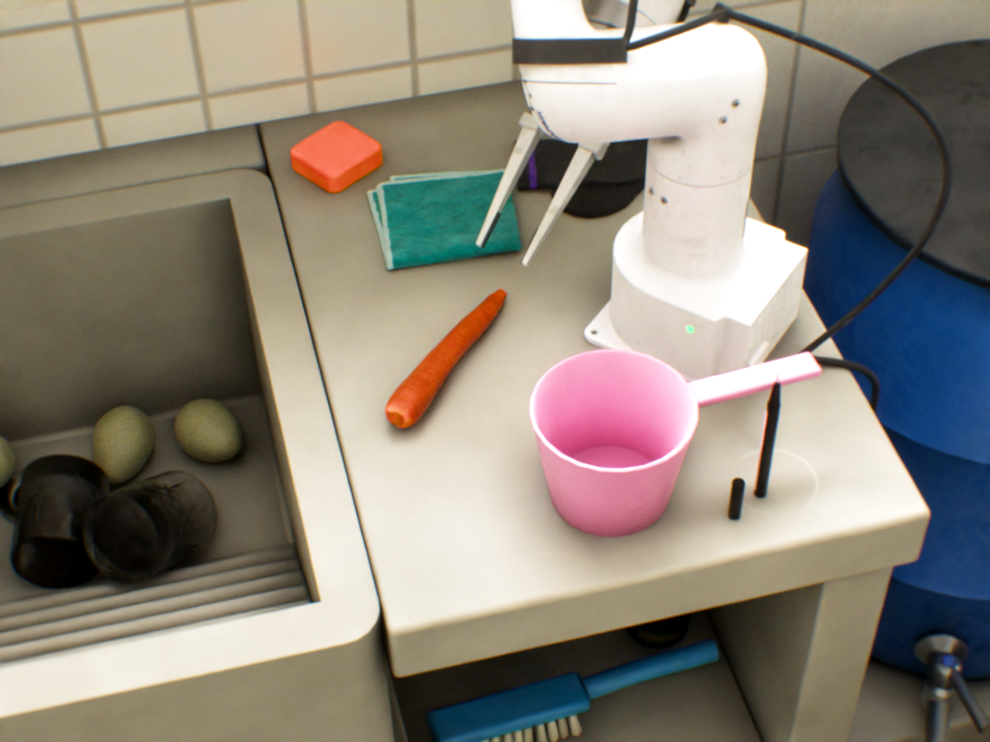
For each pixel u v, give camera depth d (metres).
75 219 1.460
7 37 1.424
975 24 1.704
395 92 1.571
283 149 1.527
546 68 1.136
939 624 1.684
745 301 1.263
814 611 1.332
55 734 1.126
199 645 1.136
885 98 1.551
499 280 1.395
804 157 1.776
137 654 1.132
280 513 1.555
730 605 1.569
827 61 1.689
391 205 1.455
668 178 1.215
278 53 1.507
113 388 1.605
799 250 1.304
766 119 1.724
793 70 1.686
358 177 1.490
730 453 1.255
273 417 1.439
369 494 1.231
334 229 1.445
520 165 1.348
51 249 1.468
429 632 1.153
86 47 1.451
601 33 1.156
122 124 1.517
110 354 1.573
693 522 1.208
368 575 1.177
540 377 1.314
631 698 1.581
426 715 1.571
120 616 1.370
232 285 1.552
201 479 1.586
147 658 1.129
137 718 1.137
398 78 1.561
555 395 1.207
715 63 1.145
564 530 1.204
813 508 1.215
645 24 1.331
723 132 1.172
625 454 1.251
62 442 1.623
